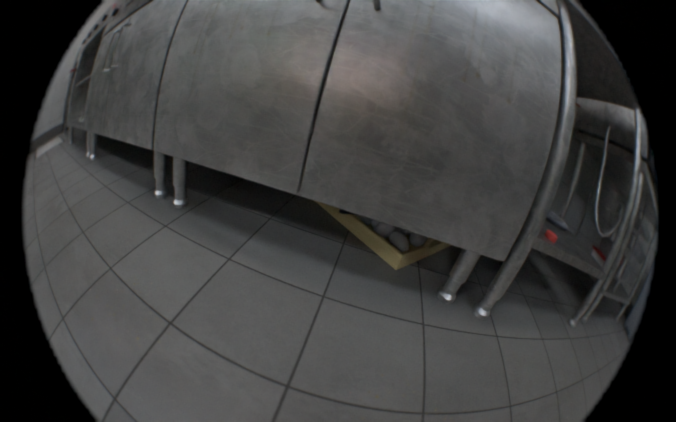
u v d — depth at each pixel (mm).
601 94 328
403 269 586
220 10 296
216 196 667
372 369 321
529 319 475
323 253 568
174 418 146
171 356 232
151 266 358
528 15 189
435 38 274
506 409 230
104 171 577
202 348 270
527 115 282
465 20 245
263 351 306
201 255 441
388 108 335
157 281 337
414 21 269
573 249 407
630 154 251
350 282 500
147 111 409
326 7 282
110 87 400
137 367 180
